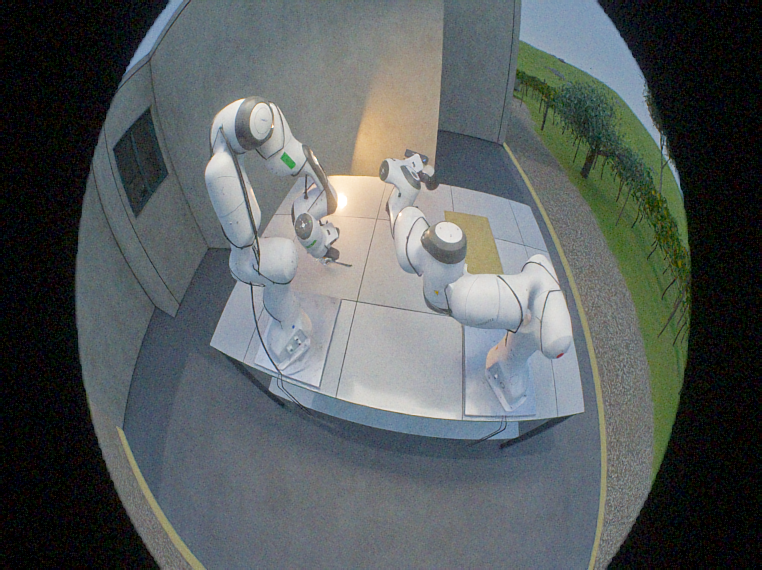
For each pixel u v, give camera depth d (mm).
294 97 1266
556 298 417
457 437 1187
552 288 434
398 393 730
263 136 366
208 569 565
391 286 970
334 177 1506
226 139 327
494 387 687
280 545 946
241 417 1450
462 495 1164
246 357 797
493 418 654
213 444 1279
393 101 1251
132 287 1497
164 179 1545
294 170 564
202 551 659
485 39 2734
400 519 1114
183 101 1079
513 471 1186
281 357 746
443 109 4078
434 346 816
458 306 472
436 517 1102
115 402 829
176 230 1898
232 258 517
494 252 1063
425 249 516
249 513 1037
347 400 720
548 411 626
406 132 1390
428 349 811
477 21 2510
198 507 911
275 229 1228
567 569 470
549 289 438
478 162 3586
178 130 1292
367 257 1065
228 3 575
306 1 761
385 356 803
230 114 309
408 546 1003
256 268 533
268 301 632
